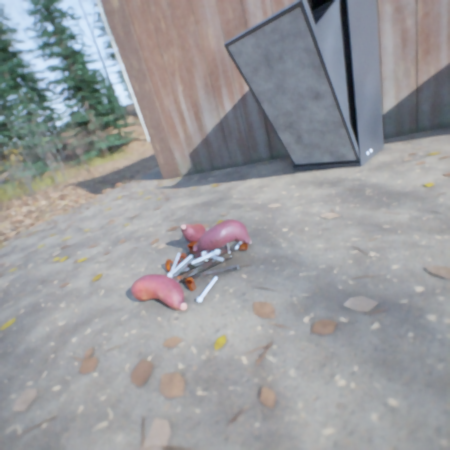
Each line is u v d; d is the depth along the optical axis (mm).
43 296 920
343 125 1201
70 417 459
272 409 385
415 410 339
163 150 2426
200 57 1969
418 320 456
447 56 1474
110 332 643
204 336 551
